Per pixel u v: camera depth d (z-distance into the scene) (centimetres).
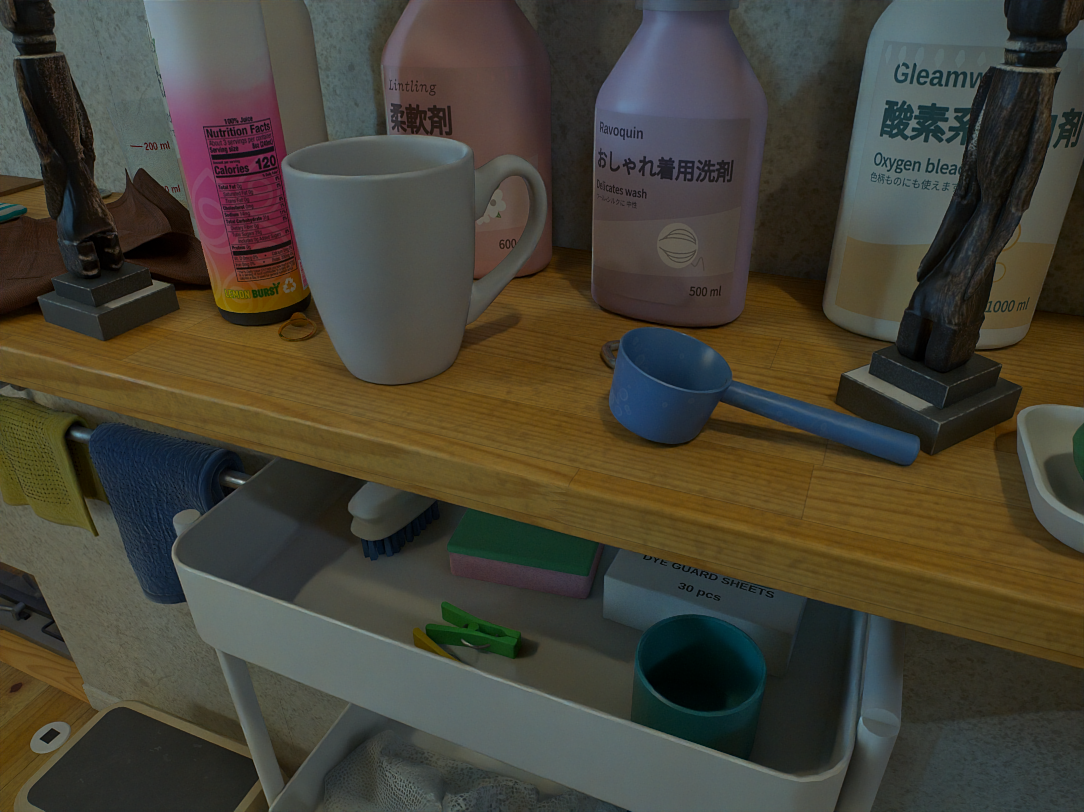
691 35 35.4
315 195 31.3
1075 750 56.6
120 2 59.2
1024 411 30.5
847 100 42.6
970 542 26.6
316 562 59.1
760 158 38.2
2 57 67.2
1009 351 39.0
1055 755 57.6
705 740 40.6
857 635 44.6
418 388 36.7
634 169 38.7
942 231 30.8
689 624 45.8
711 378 33.0
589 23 46.2
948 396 31.0
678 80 36.1
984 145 28.3
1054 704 55.5
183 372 38.5
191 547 52.0
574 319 43.2
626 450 31.9
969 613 25.4
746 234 39.6
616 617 53.0
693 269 39.9
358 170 37.7
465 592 56.1
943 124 34.1
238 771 96.5
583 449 32.0
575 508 30.2
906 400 31.9
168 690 116.2
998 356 38.6
